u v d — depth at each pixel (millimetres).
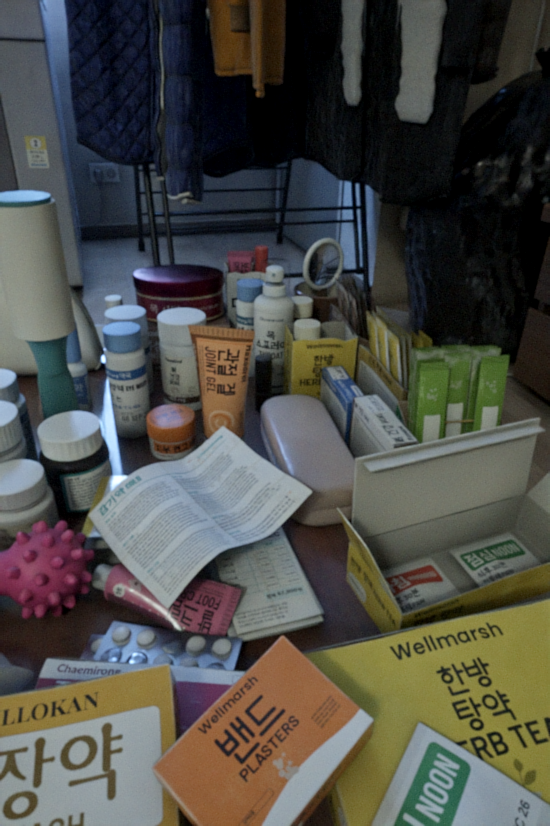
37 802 242
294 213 2507
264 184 2674
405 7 1112
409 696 275
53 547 361
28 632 369
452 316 1498
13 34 1519
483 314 1449
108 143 1463
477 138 1304
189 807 224
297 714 248
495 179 1259
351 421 520
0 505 395
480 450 408
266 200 2712
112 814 240
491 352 473
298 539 449
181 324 568
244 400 524
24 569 351
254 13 895
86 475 448
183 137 1071
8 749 256
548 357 1245
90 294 1922
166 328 572
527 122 1233
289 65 1637
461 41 1087
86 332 671
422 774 246
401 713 269
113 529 397
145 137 1483
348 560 403
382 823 231
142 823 238
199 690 302
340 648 293
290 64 1643
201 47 1167
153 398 641
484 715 269
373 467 365
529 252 1329
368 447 489
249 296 643
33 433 573
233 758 236
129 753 254
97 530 403
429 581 404
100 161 2425
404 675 284
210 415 522
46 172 1701
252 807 222
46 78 1591
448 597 395
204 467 444
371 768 250
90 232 2543
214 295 676
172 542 374
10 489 395
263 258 715
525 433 405
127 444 560
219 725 246
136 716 264
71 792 245
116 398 547
